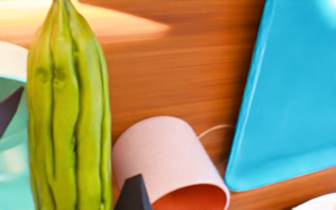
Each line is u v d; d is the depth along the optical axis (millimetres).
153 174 275
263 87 345
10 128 276
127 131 313
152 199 263
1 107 133
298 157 440
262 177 426
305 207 532
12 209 270
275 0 287
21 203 273
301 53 335
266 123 381
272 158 426
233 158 393
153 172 276
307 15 309
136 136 304
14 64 190
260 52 313
